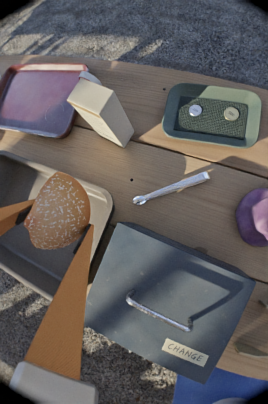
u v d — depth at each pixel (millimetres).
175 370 242
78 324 60
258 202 271
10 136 449
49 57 455
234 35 1244
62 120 414
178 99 367
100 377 1173
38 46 1627
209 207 339
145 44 1370
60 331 54
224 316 238
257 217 260
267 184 323
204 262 251
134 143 380
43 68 441
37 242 118
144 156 373
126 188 373
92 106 265
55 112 421
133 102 391
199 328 243
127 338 260
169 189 330
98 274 278
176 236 345
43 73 444
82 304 69
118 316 266
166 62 1322
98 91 266
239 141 335
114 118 298
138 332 258
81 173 396
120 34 1431
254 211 274
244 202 302
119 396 1137
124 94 397
